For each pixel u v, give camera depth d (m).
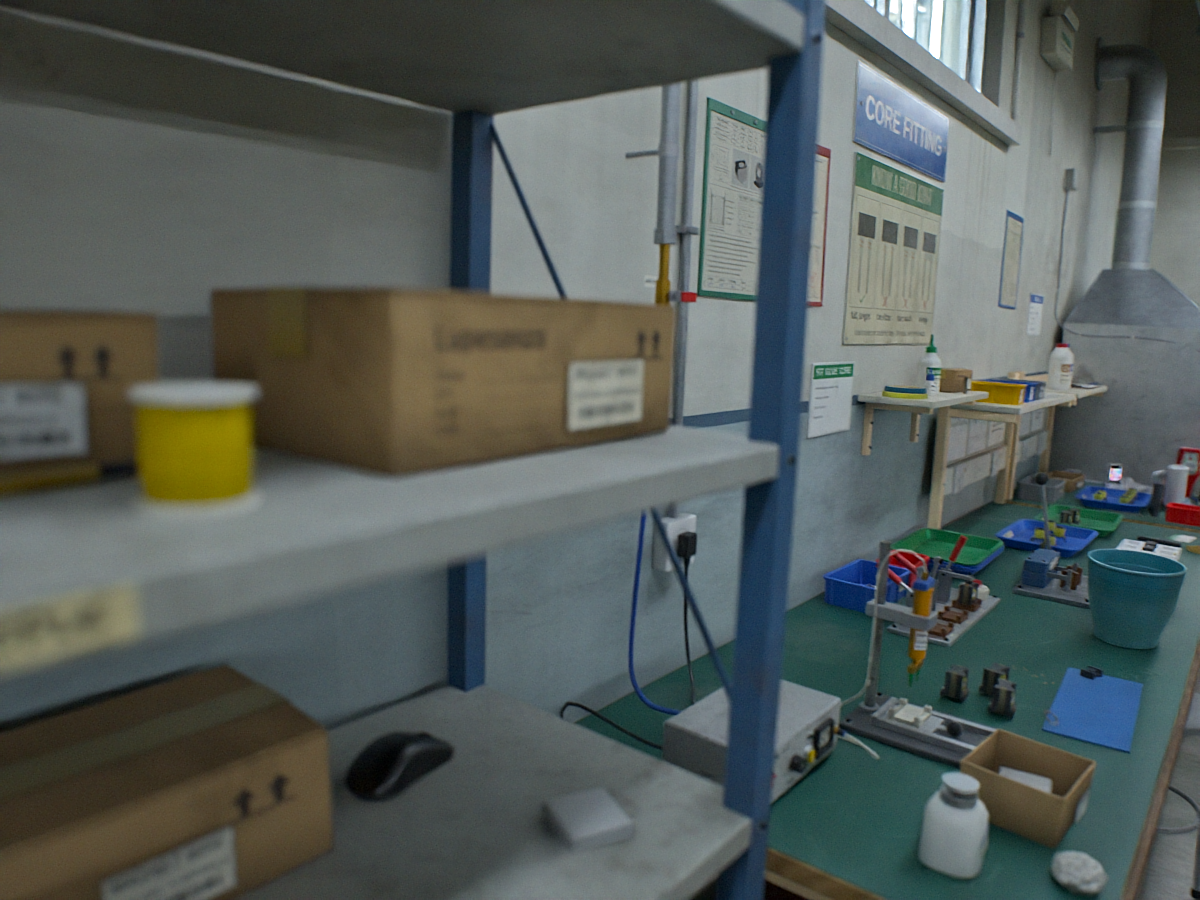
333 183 0.888
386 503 0.474
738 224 1.509
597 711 1.340
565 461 0.627
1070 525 2.583
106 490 0.479
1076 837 1.022
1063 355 2.974
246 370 0.634
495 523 0.488
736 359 1.565
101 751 0.646
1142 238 3.685
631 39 0.684
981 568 2.102
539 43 0.702
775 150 0.721
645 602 1.434
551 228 1.149
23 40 0.652
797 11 0.695
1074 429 3.567
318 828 0.713
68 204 0.696
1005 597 1.961
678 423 1.415
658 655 1.486
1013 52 2.697
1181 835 2.266
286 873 0.695
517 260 1.108
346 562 0.413
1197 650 1.651
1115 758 1.218
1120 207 3.740
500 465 0.602
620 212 1.257
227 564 0.365
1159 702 1.409
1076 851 0.993
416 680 1.063
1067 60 3.039
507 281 1.099
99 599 0.324
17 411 0.491
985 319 2.768
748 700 0.791
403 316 0.528
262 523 0.421
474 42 0.704
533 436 0.642
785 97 0.710
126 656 0.781
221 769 0.638
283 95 0.832
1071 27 3.022
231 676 0.794
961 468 2.539
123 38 0.710
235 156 0.803
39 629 0.308
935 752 1.214
